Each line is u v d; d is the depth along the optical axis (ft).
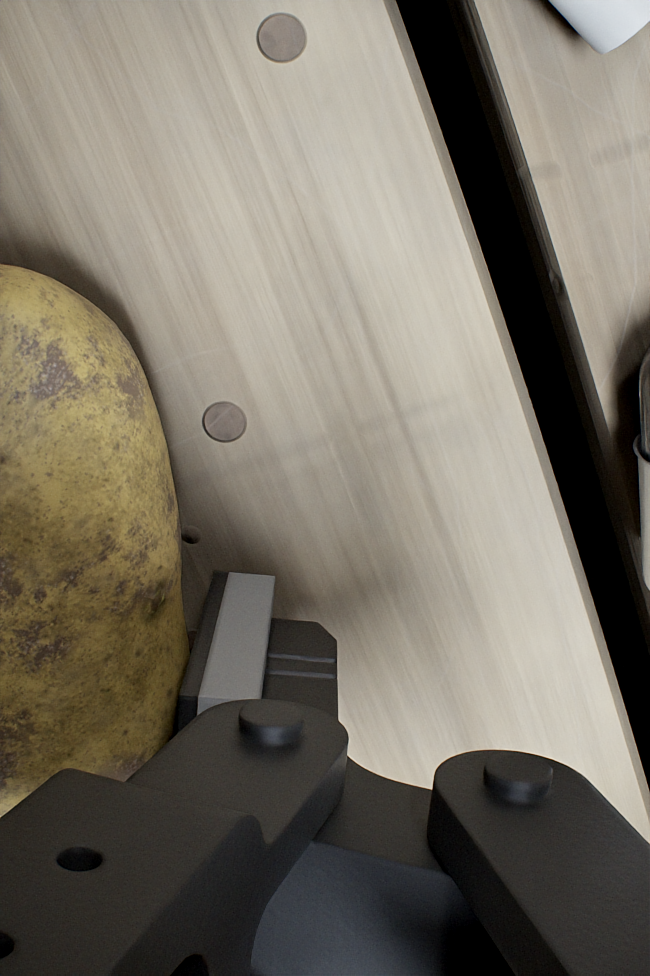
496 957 0.275
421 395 0.425
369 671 0.476
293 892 0.289
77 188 0.396
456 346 0.417
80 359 0.345
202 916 0.215
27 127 0.387
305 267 0.406
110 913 0.193
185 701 0.328
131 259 0.406
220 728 0.302
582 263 0.407
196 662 0.350
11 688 0.350
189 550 0.454
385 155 0.389
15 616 0.344
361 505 0.444
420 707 0.483
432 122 0.392
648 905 0.237
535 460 0.438
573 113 0.385
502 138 0.419
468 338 0.416
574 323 0.422
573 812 0.274
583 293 0.413
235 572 0.458
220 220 0.400
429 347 0.417
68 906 0.194
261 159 0.391
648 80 0.379
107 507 0.350
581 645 0.470
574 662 0.472
